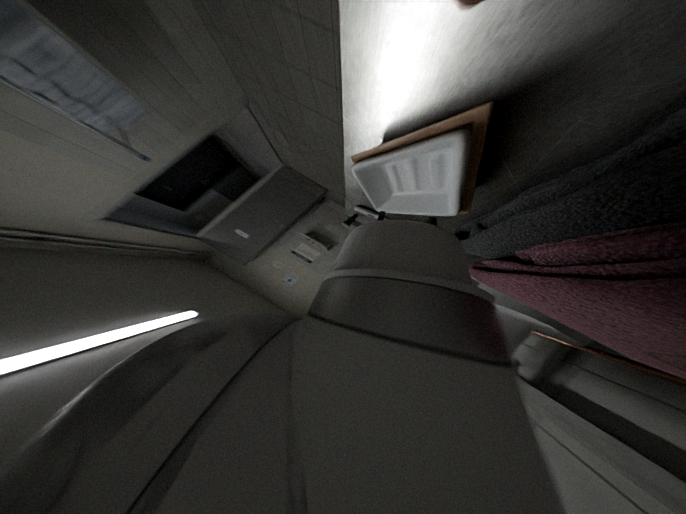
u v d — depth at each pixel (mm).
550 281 79
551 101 79
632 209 68
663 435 170
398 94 110
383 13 82
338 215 2419
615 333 79
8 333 671
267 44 828
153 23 806
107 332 866
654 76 61
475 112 77
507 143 103
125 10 739
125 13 743
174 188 2905
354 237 79
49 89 623
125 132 994
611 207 72
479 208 163
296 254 2336
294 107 1125
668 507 135
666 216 64
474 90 89
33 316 763
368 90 118
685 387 180
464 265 65
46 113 782
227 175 3342
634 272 59
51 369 644
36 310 790
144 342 918
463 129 85
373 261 60
